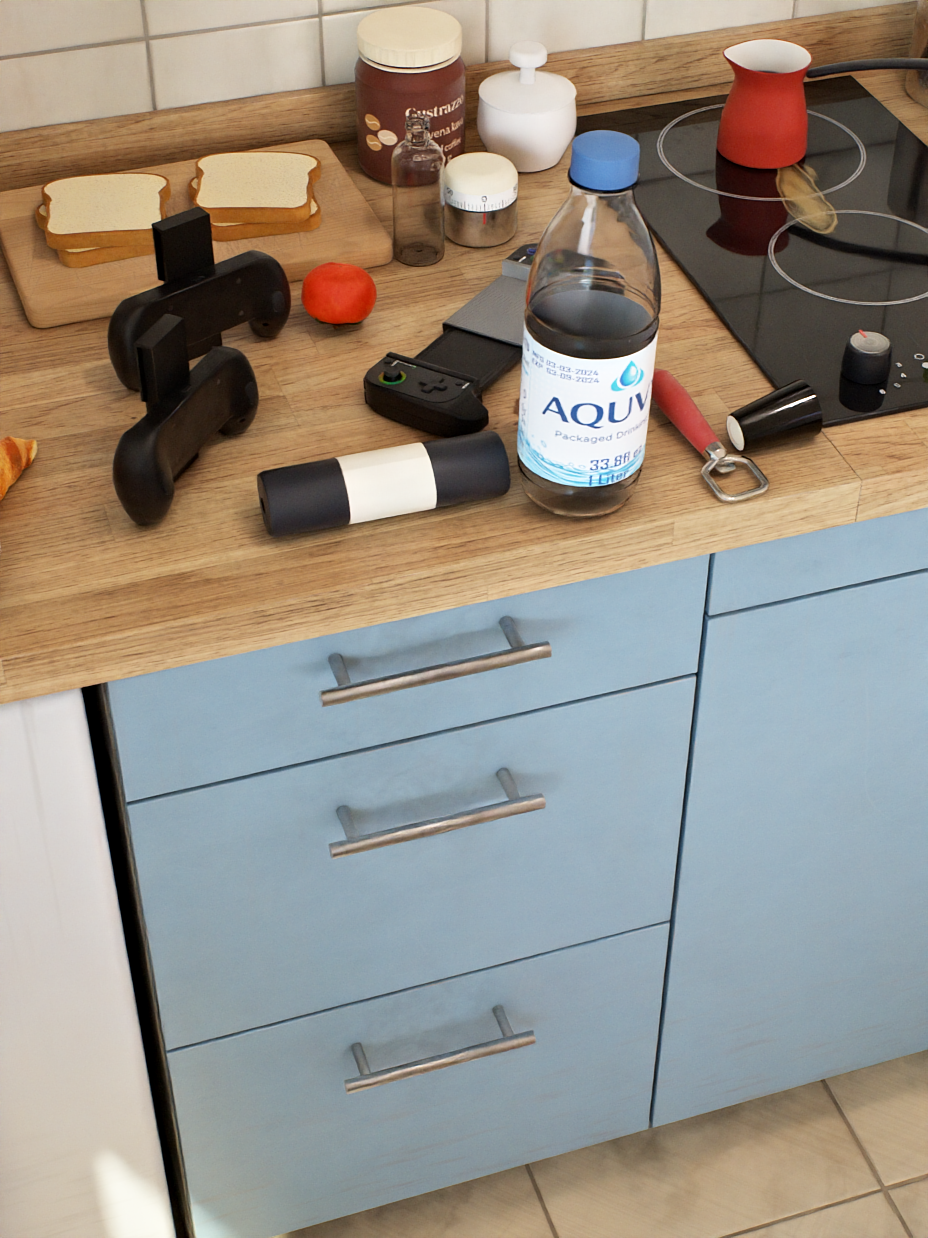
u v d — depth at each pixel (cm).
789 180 169.4
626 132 176.3
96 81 167.0
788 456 139.9
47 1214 163.6
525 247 157.2
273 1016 161.1
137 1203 166.7
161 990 154.6
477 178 158.5
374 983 162.5
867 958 183.6
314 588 128.8
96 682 127.1
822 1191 197.2
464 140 170.7
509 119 167.4
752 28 182.6
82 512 134.9
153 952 151.4
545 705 147.9
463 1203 196.1
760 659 152.3
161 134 170.2
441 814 151.9
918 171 170.8
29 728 129.4
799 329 151.5
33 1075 151.8
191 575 129.8
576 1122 185.6
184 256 143.6
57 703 129.1
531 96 167.4
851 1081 207.2
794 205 166.2
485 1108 179.3
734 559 144.4
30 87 165.5
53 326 152.6
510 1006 170.6
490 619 140.4
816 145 174.4
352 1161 177.9
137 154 170.6
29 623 126.1
